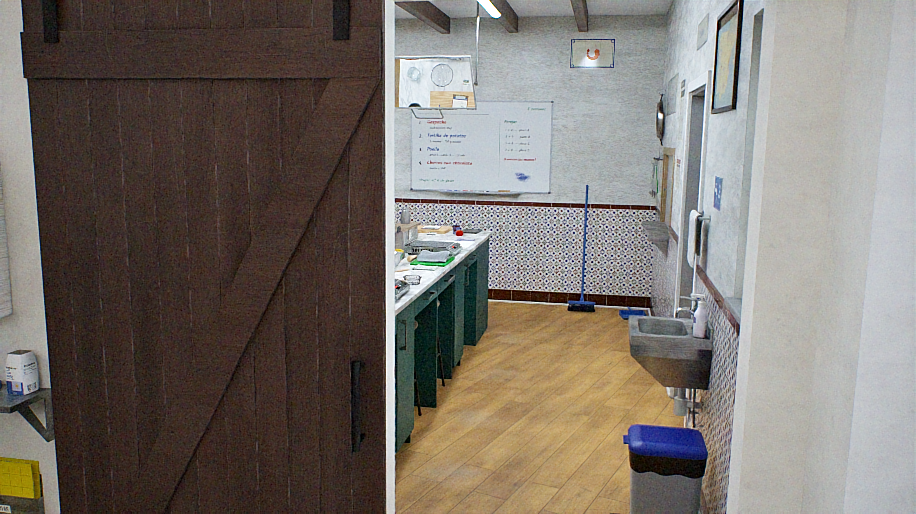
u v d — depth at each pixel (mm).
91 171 2033
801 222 1781
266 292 1973
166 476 2118
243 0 1880
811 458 1814
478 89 7771
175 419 2084
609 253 7769
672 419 4736
